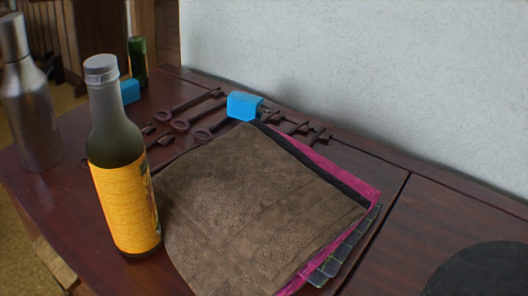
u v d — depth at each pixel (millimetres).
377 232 431
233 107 578
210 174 401
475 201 473
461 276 367
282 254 332
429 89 519
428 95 524
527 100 432
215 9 675
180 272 360
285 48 631
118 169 300
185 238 374
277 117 608
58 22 1938
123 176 306
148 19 2129
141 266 365
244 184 392
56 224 395
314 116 665
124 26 2172
